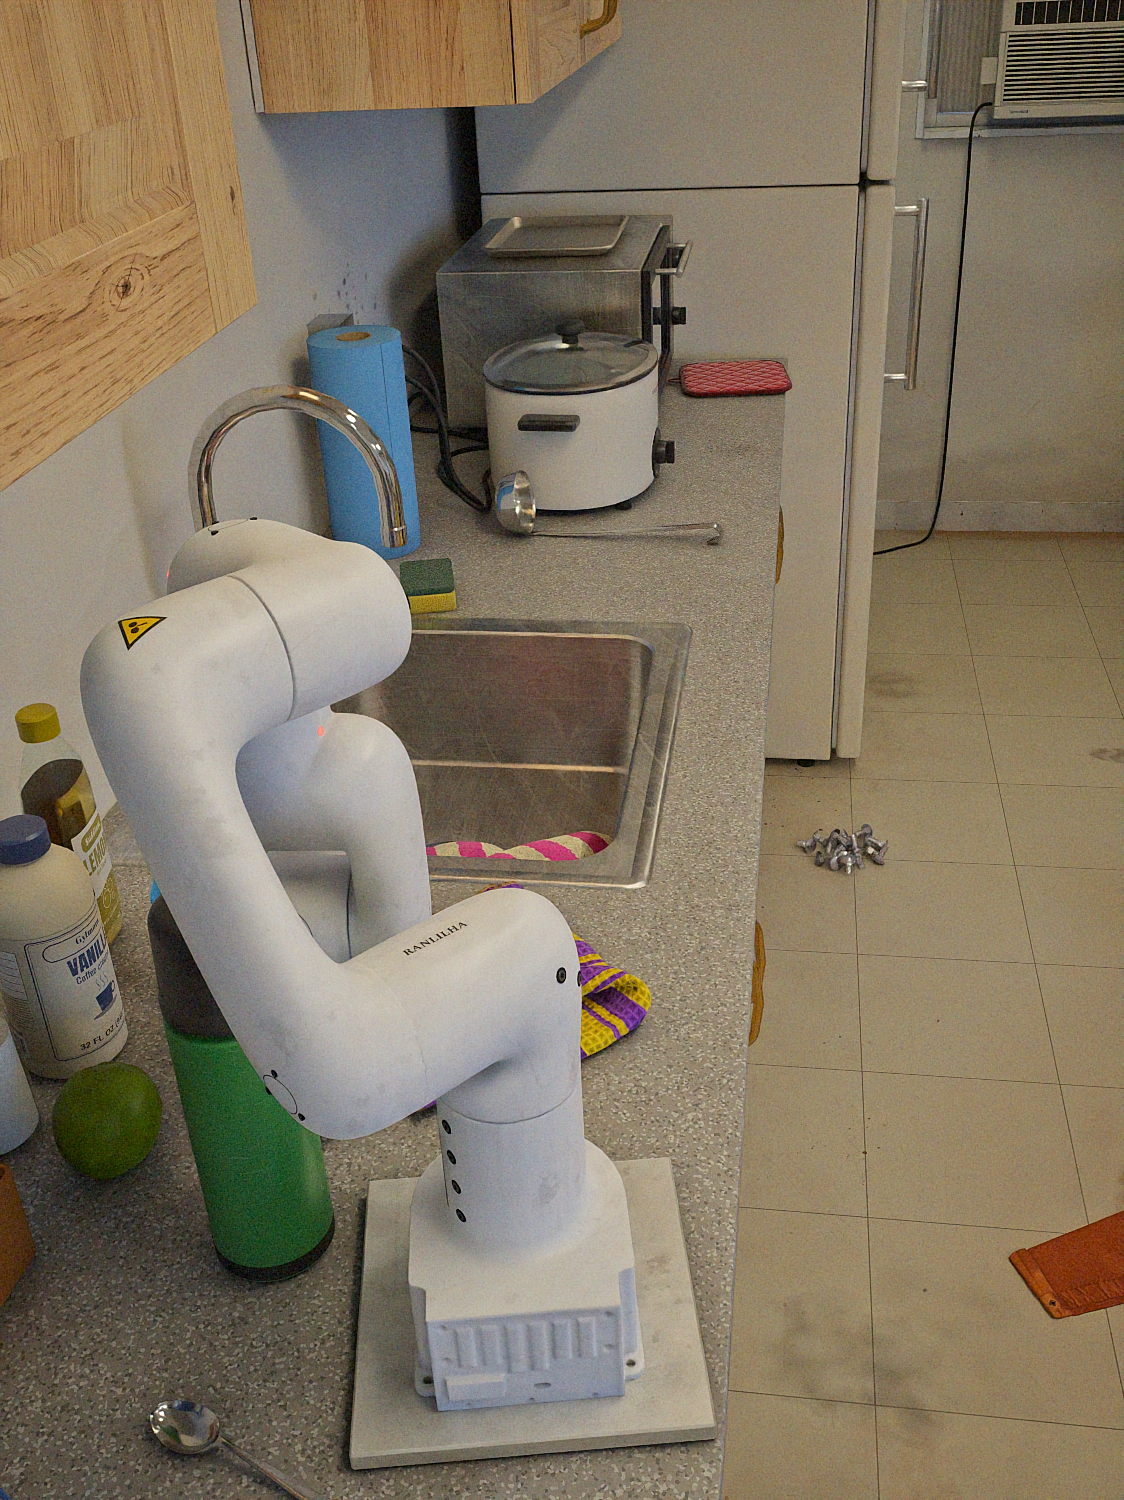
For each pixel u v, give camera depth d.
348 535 1.924
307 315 1.944
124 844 1.358
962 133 3.779
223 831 0.667
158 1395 0.848
